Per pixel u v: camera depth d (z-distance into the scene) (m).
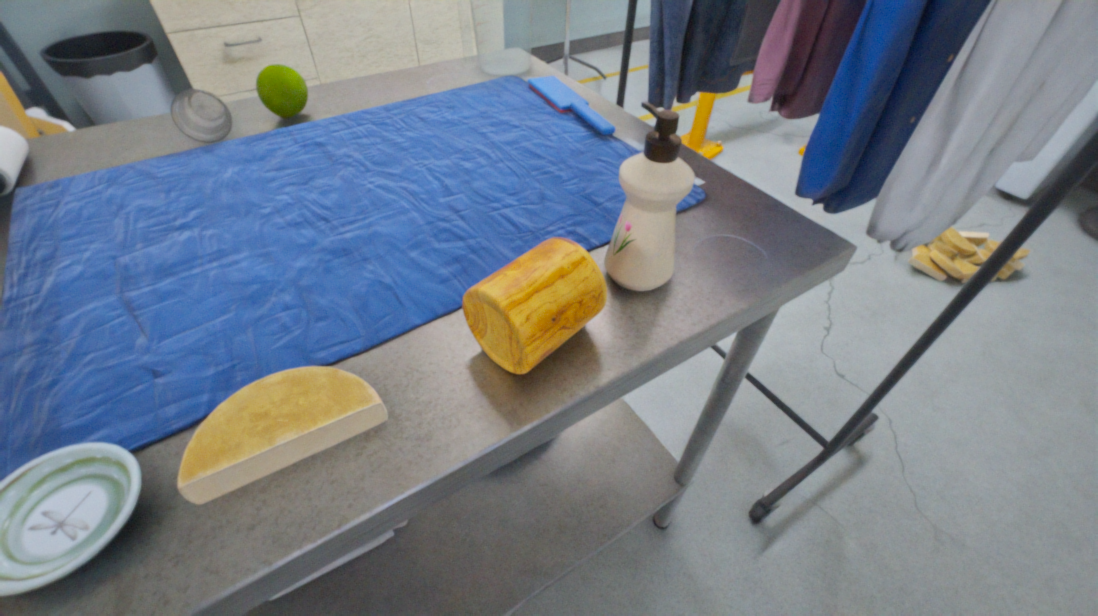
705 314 0.486
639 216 0.451
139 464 0.363
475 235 0.562
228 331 0.451
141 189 0.613
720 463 1.322
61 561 0.307
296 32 2.085
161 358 0.428
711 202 0.628
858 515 1.231
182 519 0.336
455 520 0.961
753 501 1.250
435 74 0.913
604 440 1.091
